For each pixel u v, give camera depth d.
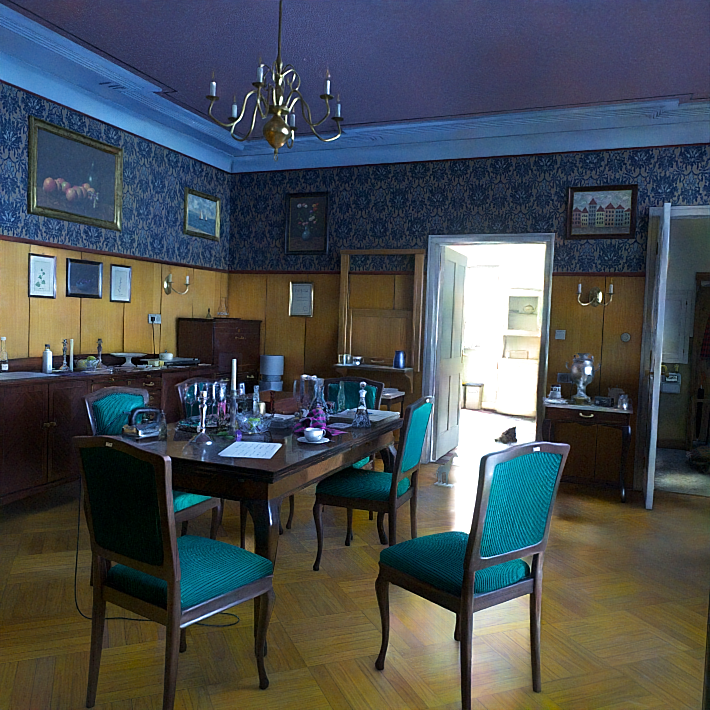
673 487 5.577
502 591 2.251
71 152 4.909
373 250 6.206
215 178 6.646
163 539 1.931
